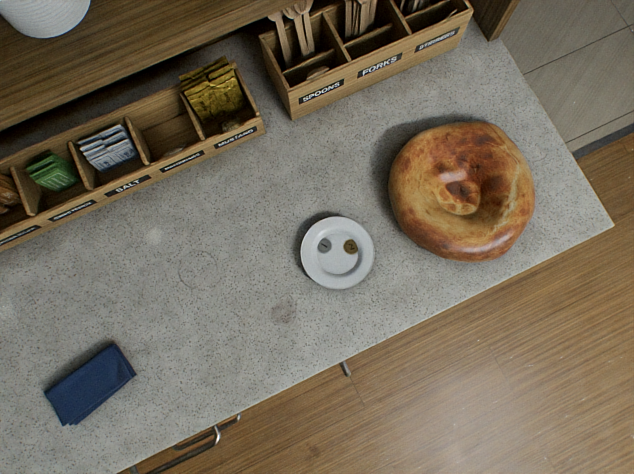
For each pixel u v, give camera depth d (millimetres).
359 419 1493
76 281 669
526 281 1569
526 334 1538
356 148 704
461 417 1493
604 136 1660
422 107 715
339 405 1500
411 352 1529
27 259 675
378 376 1516
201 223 684
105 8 421
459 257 640
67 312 661
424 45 678
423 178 666
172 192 692
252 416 1495
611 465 1465
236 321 658
